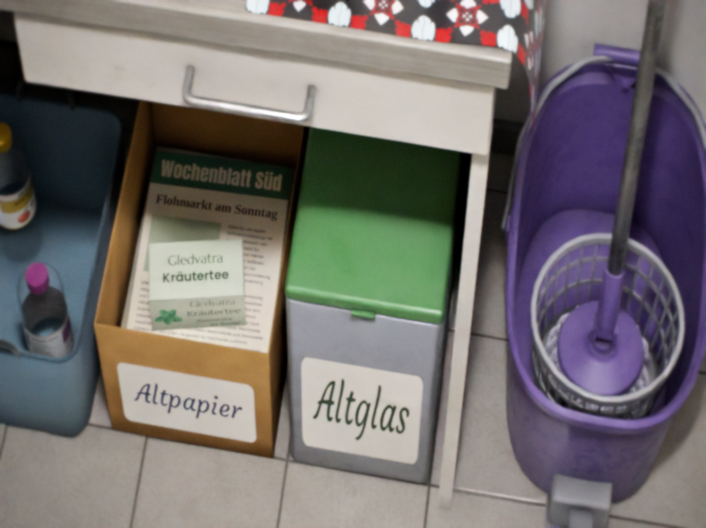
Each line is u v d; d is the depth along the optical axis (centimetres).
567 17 258.6
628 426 233.7
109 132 263.3
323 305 229.3
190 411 254.1
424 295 227.4
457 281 272.6
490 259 274.2
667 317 269.2
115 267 250.7
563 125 262.6
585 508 250.3
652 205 271.0
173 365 245.8
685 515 257.3
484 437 262.2
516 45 181.1
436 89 187.2
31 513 256.6
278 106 193.5
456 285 272.3
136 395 253.4
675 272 266.9
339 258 229.5
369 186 233.9
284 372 263.0
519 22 182.5
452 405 236.3
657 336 267.8
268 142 265.0
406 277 228.4
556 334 248.6
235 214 261.8
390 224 231.6
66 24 189.0
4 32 281.7
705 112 268.6
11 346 241.8
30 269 246.1
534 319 239.1
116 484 258.6
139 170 260.6
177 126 265.7
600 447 242.3
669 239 269.2
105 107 284.9
